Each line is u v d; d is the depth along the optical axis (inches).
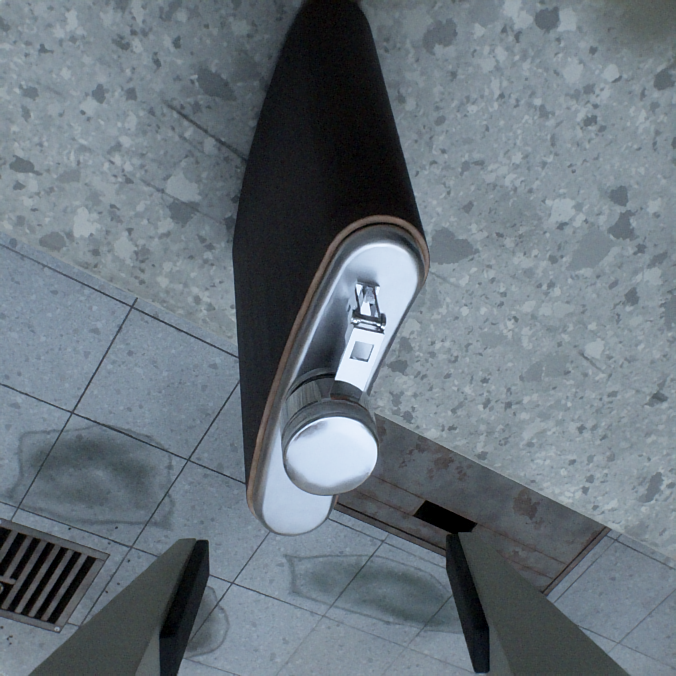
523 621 4.81
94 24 12.48
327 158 10.39
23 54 12.59
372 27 12.95
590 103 14.00
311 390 9.96
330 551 71.84
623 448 18.03
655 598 79.73
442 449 67.54
